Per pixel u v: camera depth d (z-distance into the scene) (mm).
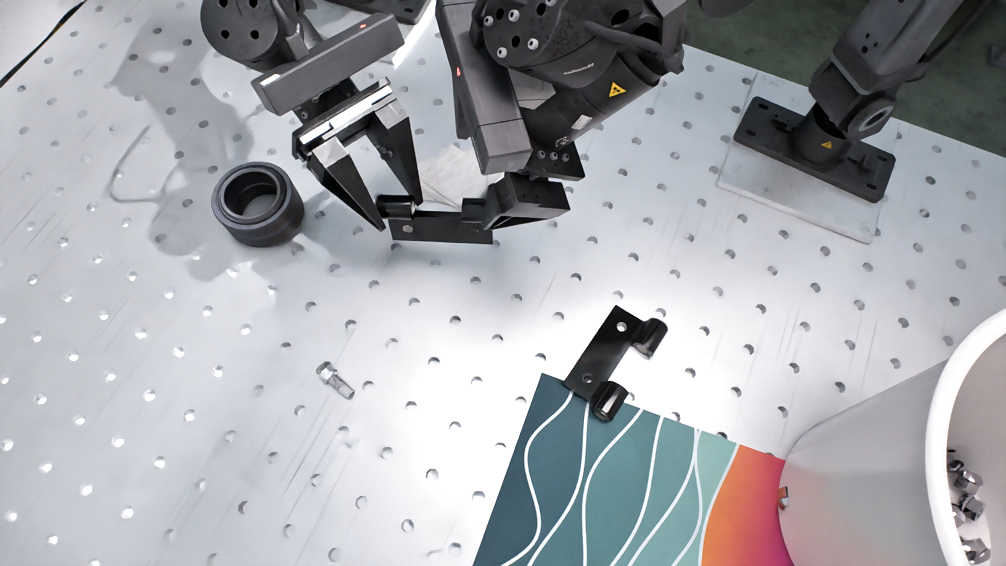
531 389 616
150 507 566
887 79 549
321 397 609
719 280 668
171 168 713
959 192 719
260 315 643
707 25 1943
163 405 603
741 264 676
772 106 738
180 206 693
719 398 616
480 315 647
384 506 570
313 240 678
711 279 668
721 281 667
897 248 688
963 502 558
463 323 643
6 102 747
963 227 707
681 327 645
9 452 582
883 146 730
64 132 731
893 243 690
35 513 561
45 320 636
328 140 509
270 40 438
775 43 1918
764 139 719
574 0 303
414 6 793
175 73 769
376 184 708
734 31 1935
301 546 555
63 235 676
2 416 596
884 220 702
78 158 716
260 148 726
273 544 555
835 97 603
